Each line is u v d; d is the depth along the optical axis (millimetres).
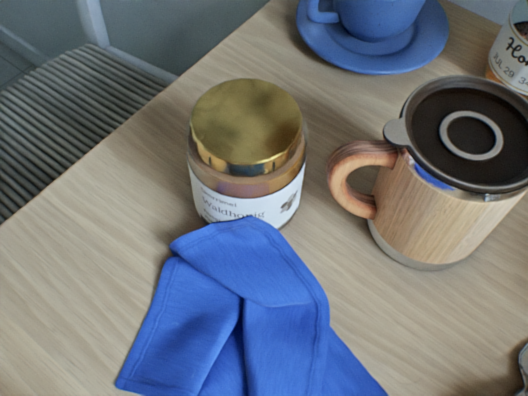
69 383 326
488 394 327
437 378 331
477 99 318
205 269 344
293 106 317
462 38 495
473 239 326
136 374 326
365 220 390
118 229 383
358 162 305
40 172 778
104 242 378
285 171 312
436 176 281
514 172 291
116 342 340
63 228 383
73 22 1162
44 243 377
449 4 521
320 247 378
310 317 342
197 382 313
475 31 501
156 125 435
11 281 361
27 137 811
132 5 955
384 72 449
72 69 883
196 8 838
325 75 467
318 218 391
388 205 336
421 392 327
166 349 334
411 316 352
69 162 792
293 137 304
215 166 305
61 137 820
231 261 345
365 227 387
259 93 322
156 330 343
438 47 466
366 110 447
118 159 416
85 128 824
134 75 880
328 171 318
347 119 441
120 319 348
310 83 462
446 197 287
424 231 323
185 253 349
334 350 329
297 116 313
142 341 339
